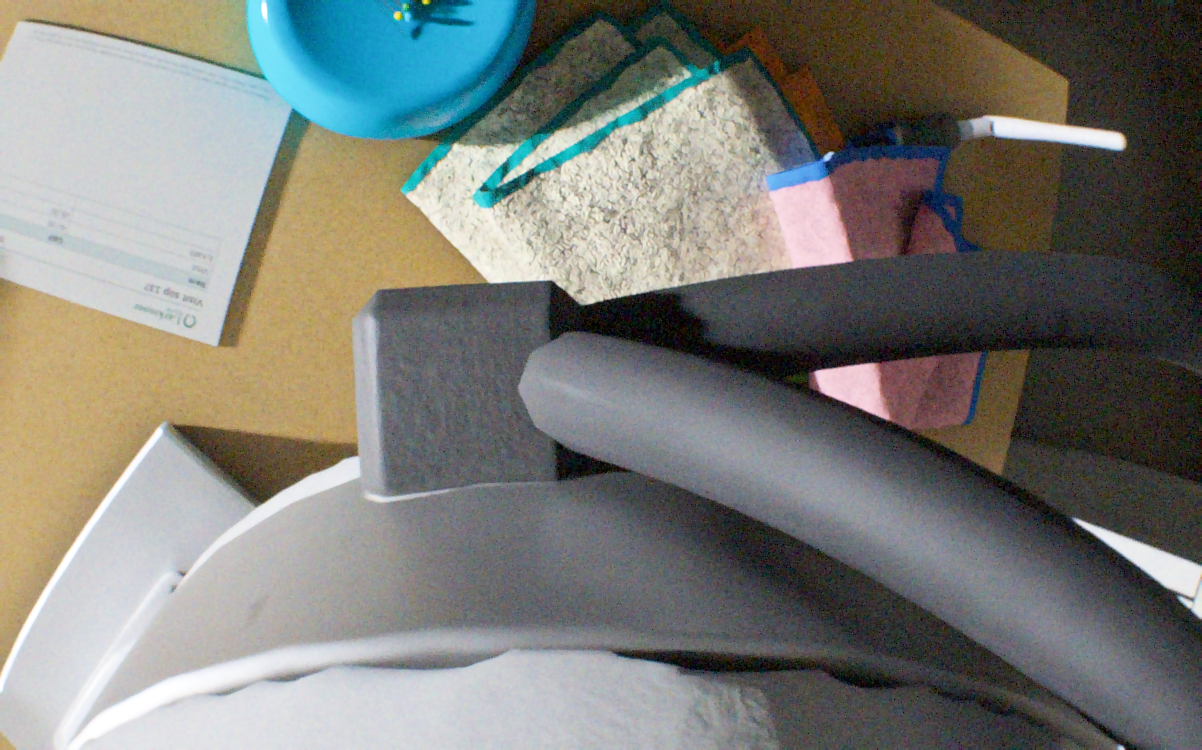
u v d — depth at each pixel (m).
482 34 0.324
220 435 0.344
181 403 0.336
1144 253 1.542
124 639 0.319
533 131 0.351
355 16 0.308
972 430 0.474
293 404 0.352
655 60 0.361
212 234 0.330
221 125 0.325
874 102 0.423
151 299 0.325
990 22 1.334
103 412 0.325
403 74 0.317
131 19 0.303
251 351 0.344
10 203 0.295
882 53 0.421
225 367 0.341
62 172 0.303
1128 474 1.051
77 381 0.319
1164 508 0.692
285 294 0.345
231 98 0.324
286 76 0.306
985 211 0.456
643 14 0.373
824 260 0.363
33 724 0.308
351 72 0.310
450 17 0.320
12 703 0.303
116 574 0.320
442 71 0.321
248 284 0.339
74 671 0.316
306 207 0.343
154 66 0.310
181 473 0.326
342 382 0.358
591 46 0.362
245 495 0.341
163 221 0.322
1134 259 1.532
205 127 0.322
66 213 0.306
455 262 0.367
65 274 0.310
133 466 0.319
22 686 0.306
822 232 0.359
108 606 0.320
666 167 0.352
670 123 0.353
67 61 0.295
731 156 0.361
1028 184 0.466
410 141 0.353
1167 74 1.529
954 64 0.437
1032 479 0.709
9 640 0.316
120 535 0.319
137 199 0.317
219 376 0.340
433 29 0.319
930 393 0.446
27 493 0.315
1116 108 1.469
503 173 0.345
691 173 0.356
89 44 0.297
